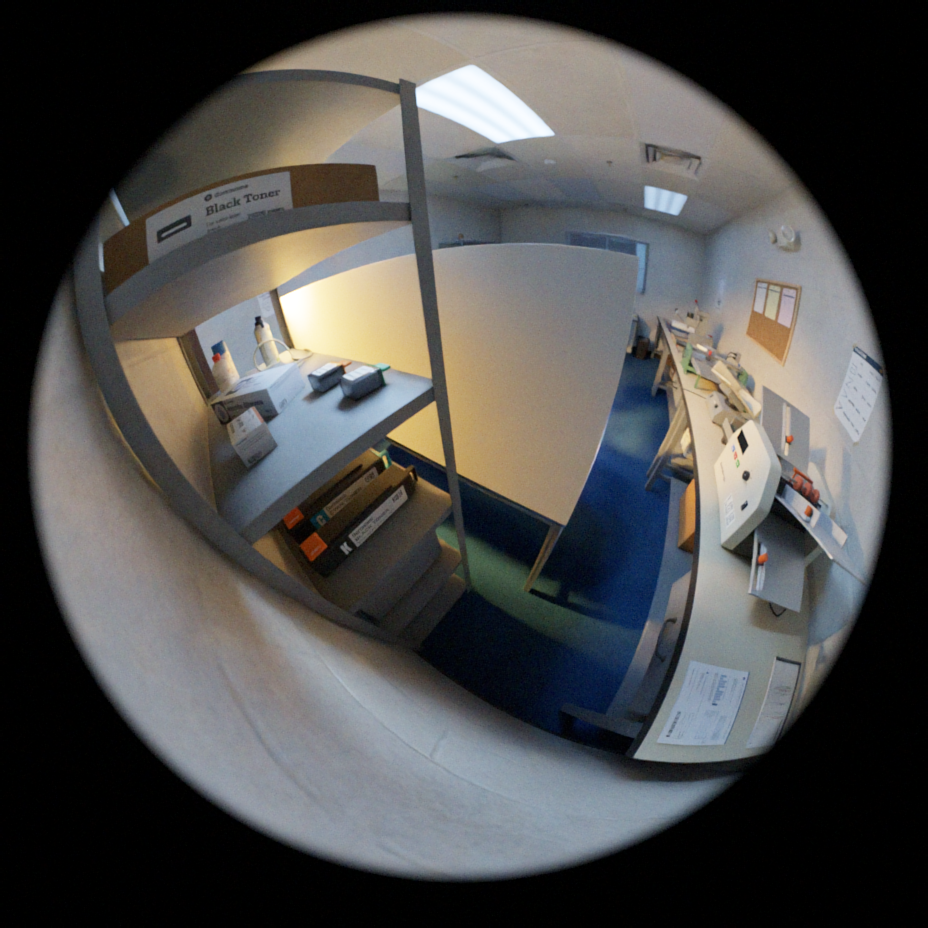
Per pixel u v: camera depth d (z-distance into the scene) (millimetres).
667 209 1547
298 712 97
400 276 537
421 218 266
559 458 577
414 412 438
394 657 573
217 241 101
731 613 294
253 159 118
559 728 615
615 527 1459
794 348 439
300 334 1126
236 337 1644
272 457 336
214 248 103
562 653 938
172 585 84
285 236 161
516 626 1094
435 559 932
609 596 1124
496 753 217
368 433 369
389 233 2441
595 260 288
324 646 281
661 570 974
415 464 2082
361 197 236
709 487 621
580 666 861
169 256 65
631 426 2249
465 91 364
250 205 128
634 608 1027
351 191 219
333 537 526
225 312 1436
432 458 955
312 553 492
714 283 1758
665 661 345
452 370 630
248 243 130
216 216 102
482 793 82
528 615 1132
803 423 292
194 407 458
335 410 422
